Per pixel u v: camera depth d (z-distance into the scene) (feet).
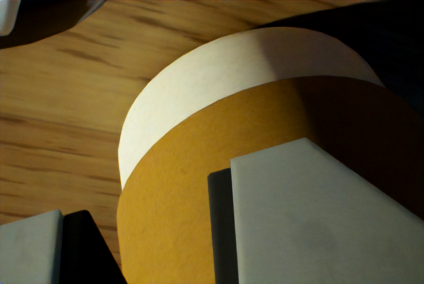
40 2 0.421
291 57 0.572
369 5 0.611
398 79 0.660
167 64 0.605
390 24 0.625
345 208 0.251
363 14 0.615
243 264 0.248
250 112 0.537
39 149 0.626
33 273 0.269
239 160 0.278
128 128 0.601
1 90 0.588
